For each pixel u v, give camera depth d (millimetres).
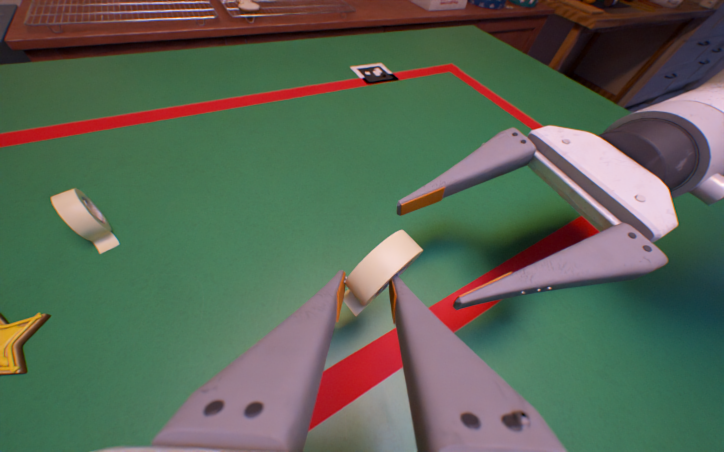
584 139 213
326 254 327
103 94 467
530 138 229
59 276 276
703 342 314
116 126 421
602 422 253
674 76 2386
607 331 308
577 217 416
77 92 462
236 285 292
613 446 242
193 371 240
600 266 161
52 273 277
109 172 365
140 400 224
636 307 332
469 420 65
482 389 76
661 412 264
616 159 200
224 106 486
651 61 2109
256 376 79
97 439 207
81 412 215
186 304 274
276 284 297
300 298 291
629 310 328
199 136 430
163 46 707
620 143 204
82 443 205
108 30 646
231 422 64
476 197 418
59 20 648
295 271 309
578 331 304
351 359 261
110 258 294
